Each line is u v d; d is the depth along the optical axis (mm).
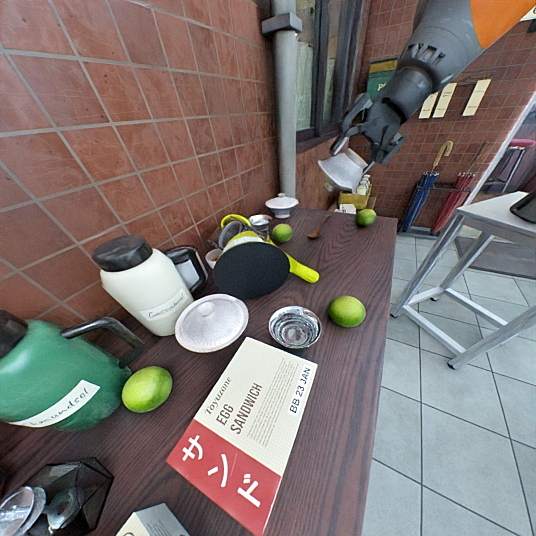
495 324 973
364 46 1342
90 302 331
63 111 240
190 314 298
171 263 295
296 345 256
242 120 520
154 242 402
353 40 1197
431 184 1598
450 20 248
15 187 226
